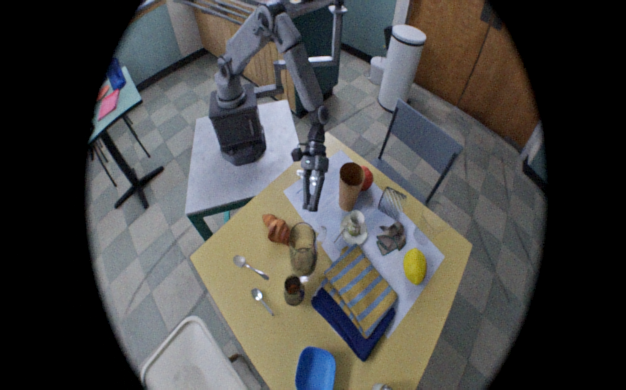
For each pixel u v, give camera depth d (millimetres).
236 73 691
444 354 1155
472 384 1047
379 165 1305
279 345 557
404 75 2066
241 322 584
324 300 596
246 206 788
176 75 2802
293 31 488
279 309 606
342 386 509
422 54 2474
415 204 808
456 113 2433
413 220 771
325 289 620
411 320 593
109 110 1111
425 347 554
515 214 1684
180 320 1225
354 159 926
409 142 1128
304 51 522
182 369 505
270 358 539
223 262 674
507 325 1207
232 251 695
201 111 2332
